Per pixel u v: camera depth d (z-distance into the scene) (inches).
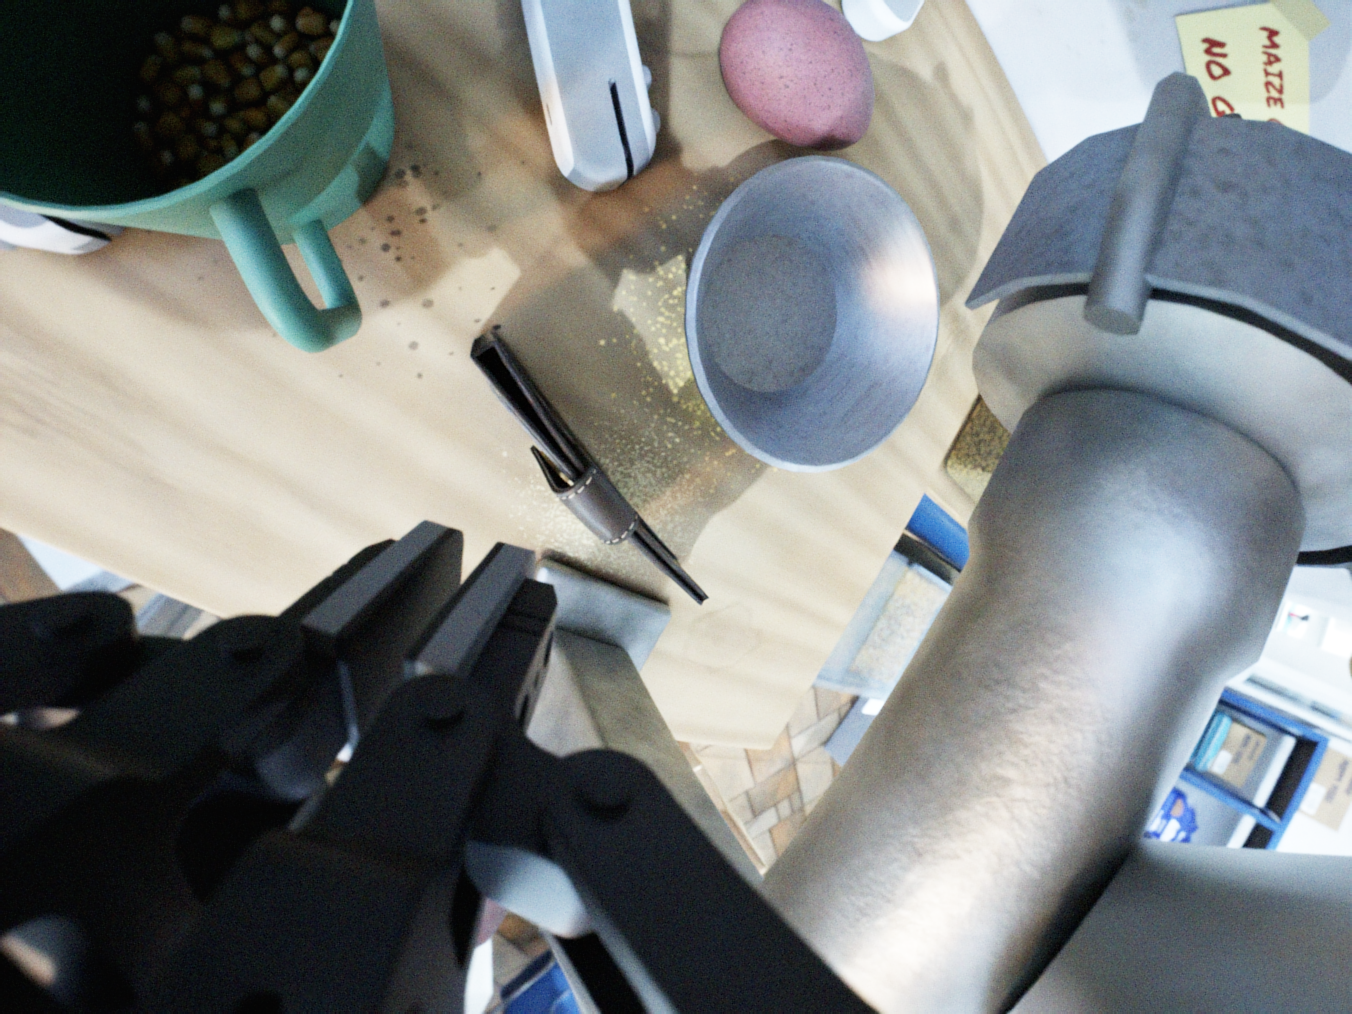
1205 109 2.62
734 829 58.50
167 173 2.82
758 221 7.99
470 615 2.17
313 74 3.50
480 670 2.03
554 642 7.20
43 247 2.08
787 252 9.11
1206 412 2.68
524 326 6.69
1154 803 2.40
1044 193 3.32
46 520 2.73
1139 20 8.57
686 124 7.29
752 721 11.81
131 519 3.48
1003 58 11.78
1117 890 2.09
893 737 3.11
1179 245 2.19
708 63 7.15
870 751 3.24
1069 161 3.20
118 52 2.00
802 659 12.35
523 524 7.37
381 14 4.06
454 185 5.48
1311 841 75.65
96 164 2.00
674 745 6.37
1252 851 2.09
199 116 2.86
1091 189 2.81
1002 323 3.59
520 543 7.39
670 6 6.41
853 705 74.16
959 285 12.51
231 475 4.35
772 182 6.77
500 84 5.39
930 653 3.37
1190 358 2.51
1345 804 60.41
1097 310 2.37
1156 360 2.70
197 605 4.18
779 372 9.71
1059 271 2.67
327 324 3.18
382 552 2.26
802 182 7.32
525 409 4.81
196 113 2.90
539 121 5.91
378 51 3.01
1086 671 2.53
